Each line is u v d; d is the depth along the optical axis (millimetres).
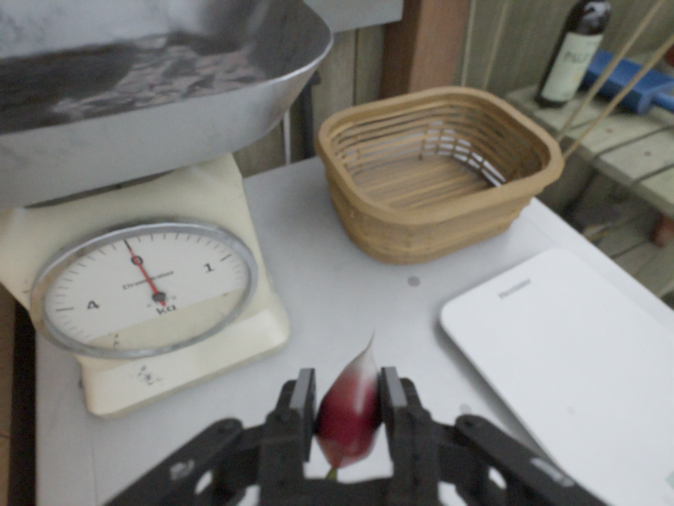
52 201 211
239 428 128
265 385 327
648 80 753
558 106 738
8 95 224
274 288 372
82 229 219
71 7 248
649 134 705
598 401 303
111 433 303
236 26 265
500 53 825
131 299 263
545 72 721
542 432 288
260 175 504
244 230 275
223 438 123
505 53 829
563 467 274
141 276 252
